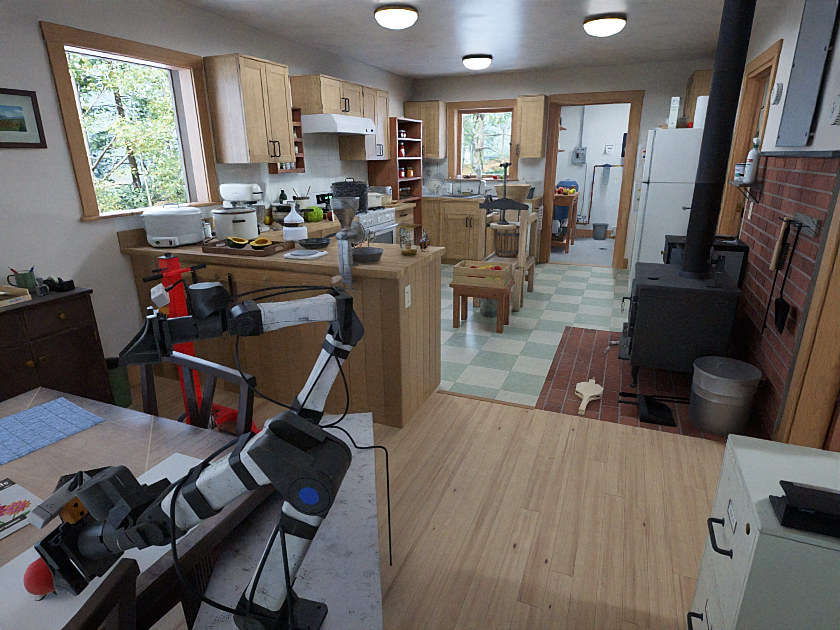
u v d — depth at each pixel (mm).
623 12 3617
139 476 1120
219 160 3692
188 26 3351
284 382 2945
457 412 2877
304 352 2815
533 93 6202
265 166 4204
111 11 2860
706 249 2970
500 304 4056
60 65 2626
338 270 2490
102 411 1410
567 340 3974
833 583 973
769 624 1048
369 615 847
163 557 894
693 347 2933
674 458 2425
